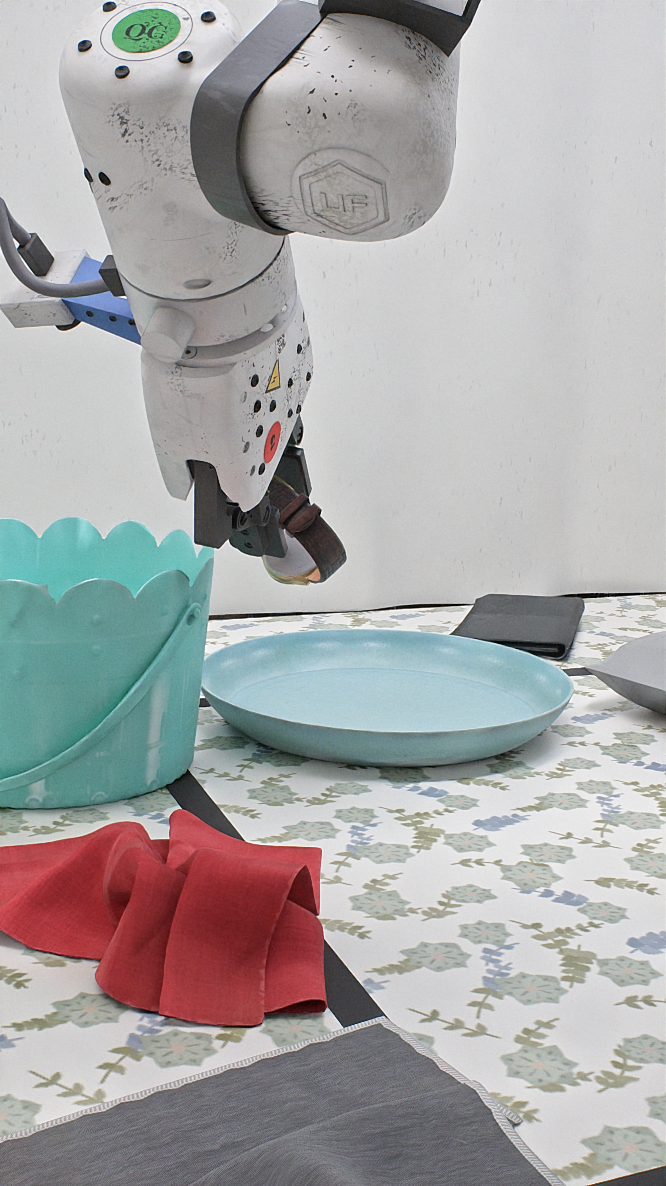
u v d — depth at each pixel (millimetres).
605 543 1332
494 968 602
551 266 1243
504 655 1008
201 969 563
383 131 500
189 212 558
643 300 1287
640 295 1285
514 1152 470
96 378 1118
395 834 744
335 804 784
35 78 1056
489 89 1185
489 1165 462
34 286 650
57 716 747
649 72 1241
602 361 1292
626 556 1339
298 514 756
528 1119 492
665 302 1294
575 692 1014
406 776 832
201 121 516
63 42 1058
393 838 739
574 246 1255
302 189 521
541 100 1204
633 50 1233
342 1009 563
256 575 1211
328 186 515
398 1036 541
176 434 661
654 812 787
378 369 1203
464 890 678
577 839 745
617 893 680
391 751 823
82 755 758
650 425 1316
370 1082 510
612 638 1172
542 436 1273
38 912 614
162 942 568
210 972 564
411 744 819
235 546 786
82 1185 445
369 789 809
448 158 518
